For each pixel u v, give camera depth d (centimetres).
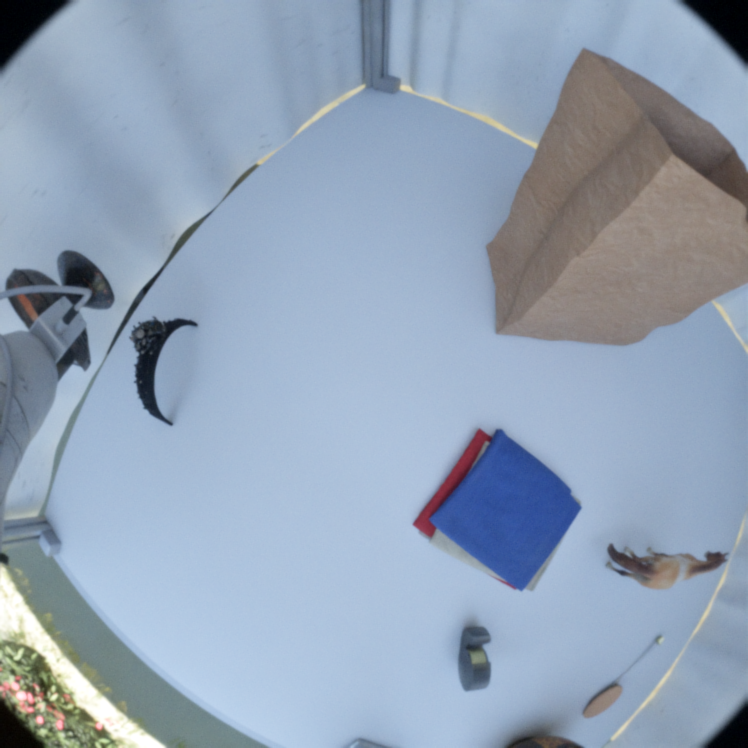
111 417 41.9
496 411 42.3
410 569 38.5
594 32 20.8
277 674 34.7
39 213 20.2
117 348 44.1
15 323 23.4
